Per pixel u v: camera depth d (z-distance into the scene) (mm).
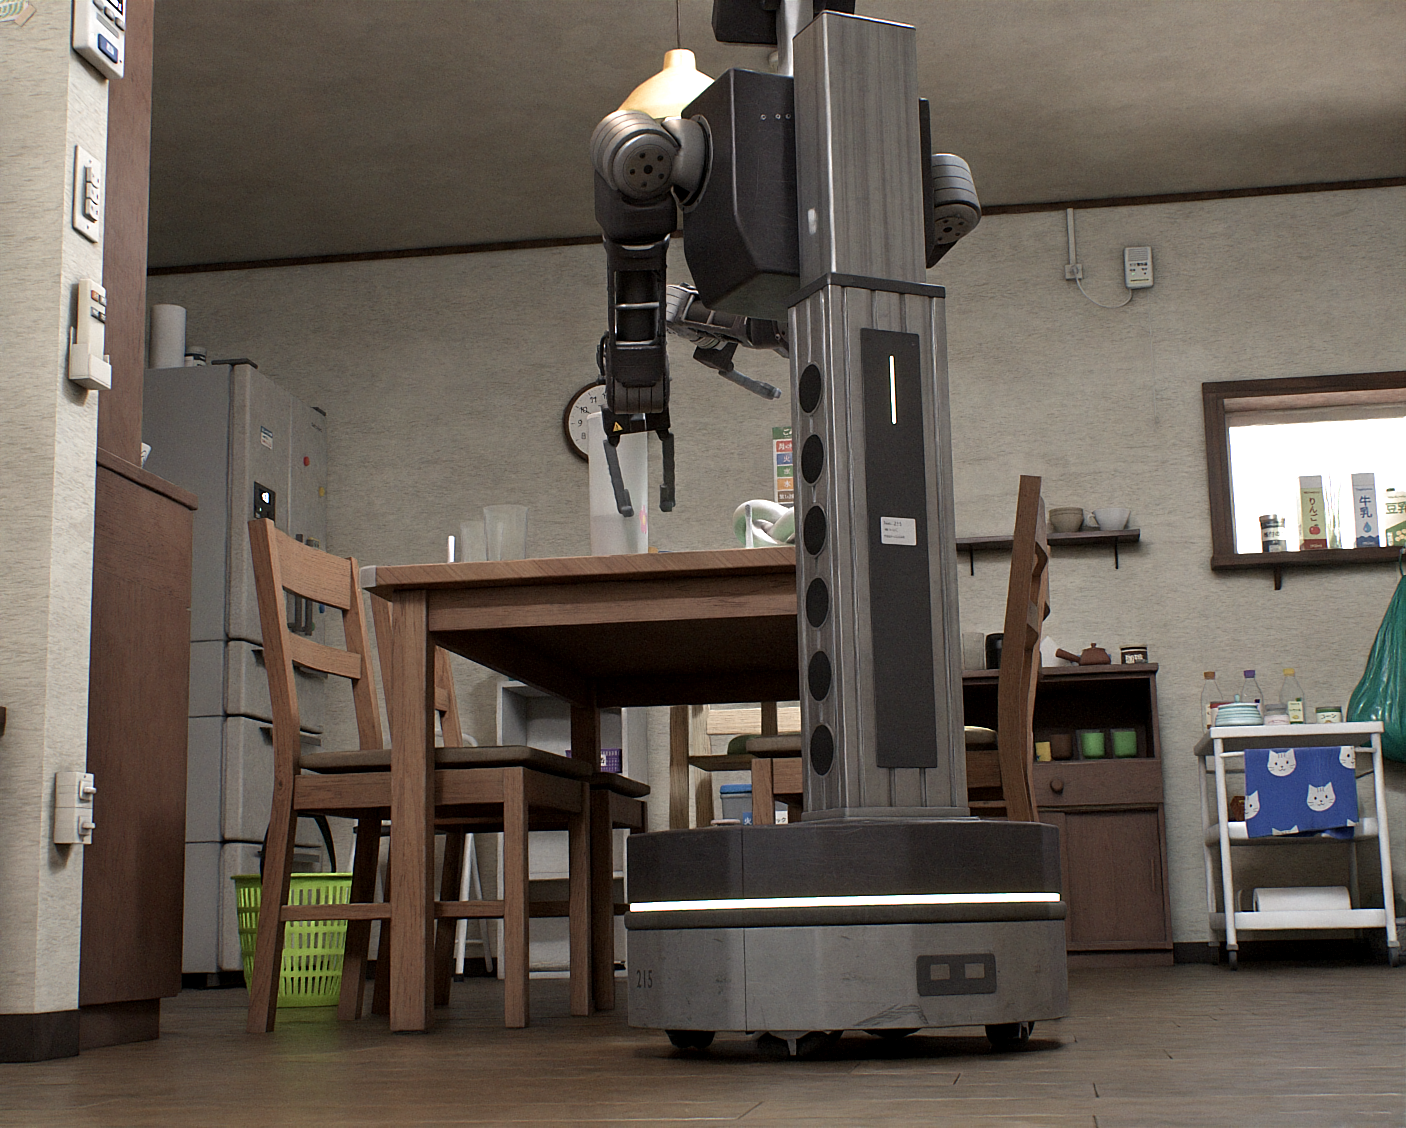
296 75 5454
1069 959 5760
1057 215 6569
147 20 3208
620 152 2591
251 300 6935
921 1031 2784
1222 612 6269
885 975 2237
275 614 3318
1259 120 5925
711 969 2288
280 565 3414
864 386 2448
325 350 6862
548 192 6370
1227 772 5895
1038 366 6490
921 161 2690
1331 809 5175
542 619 3132
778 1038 2289
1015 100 5737
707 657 4061
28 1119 1761
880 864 2260
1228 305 6435
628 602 3117
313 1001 4218
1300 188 6455
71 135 2815
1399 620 6008
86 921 2848
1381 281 6377
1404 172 6374
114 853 2945
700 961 2301
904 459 2453
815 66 2552
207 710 5895
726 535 6544
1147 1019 2961
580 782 3564
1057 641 6328
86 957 2843
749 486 6561
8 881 2622
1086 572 6352
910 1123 1552
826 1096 1800
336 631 6681
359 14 5100
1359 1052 2184
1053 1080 1914
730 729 4873
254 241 6756
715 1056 2370
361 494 6752
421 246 6845
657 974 2350
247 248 6824
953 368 6530
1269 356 6387
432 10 5087
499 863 6146
